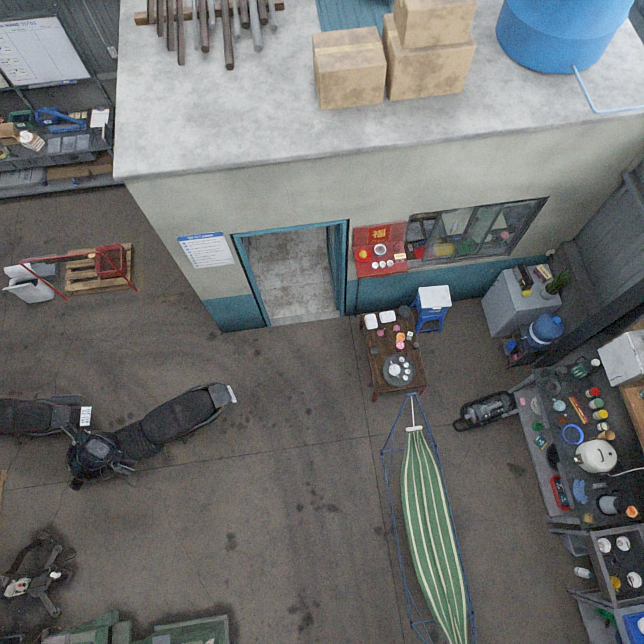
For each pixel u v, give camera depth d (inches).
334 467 195.05
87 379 210.89
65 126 223.69
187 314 222.48
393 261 159.60
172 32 129.02
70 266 227.18
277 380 209.62
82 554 183.75
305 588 178.30
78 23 198.05
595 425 169.35
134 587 179.17
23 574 162.06
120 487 193.11
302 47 129.78
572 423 169.74
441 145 121.48
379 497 190.35
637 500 158.27
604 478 162.39
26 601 177.83
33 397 208.04
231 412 204.39
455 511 187.97
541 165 135.40
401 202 142.35
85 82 219.19
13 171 244.59
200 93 123.66
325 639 171.93
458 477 192.90
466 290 213.26
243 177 121.94
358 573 180.00
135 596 178.01
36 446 199.87
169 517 188.49
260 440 199.65
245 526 186.86
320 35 114.48
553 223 167.77
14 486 193.77
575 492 159.83
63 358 214.83
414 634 172.15
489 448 197.16
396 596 176.88
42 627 173.43
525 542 183.33
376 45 112.89
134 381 210.27
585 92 117.46
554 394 173.18
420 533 174.06
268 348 215.46
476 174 134.90
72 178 244.81
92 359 214.48
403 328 199.44
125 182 117.46
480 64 126.45
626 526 155.11
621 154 136.07
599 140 128.80
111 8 194.96
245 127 119.02
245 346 215.97
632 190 141.15
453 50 110.25
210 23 128.29
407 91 119.44
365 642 171.41
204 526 187.06
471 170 132.86
